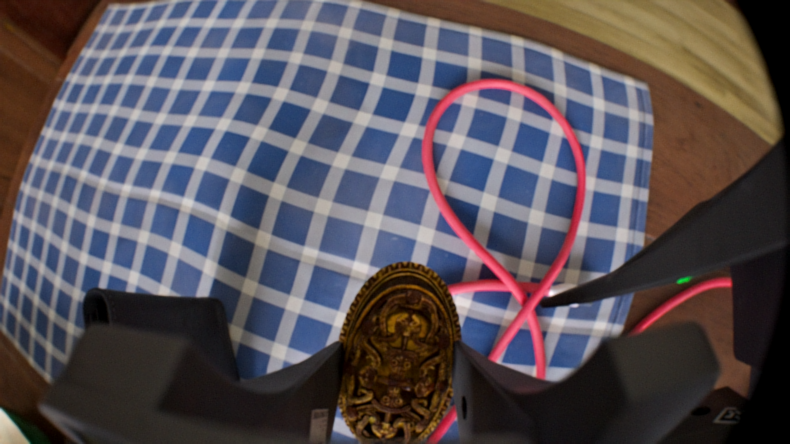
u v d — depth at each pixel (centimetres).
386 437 13.1
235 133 30.4
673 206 24.3
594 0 110.8
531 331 23.7
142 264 29.2
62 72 37.1
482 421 9.2
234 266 28.0
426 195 27.2
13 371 29.3
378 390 13.5
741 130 24.1
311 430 9.8
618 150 25.9
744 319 7.5
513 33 29.3
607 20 108.3
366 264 26.8
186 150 30.8
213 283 28.0
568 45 28.5
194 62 32.9
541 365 23.0
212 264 28.3
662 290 23.2
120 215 30.5
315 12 32.1
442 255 26.2
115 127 32.8
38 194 33.2
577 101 27.2
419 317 13.9
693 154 24.8
